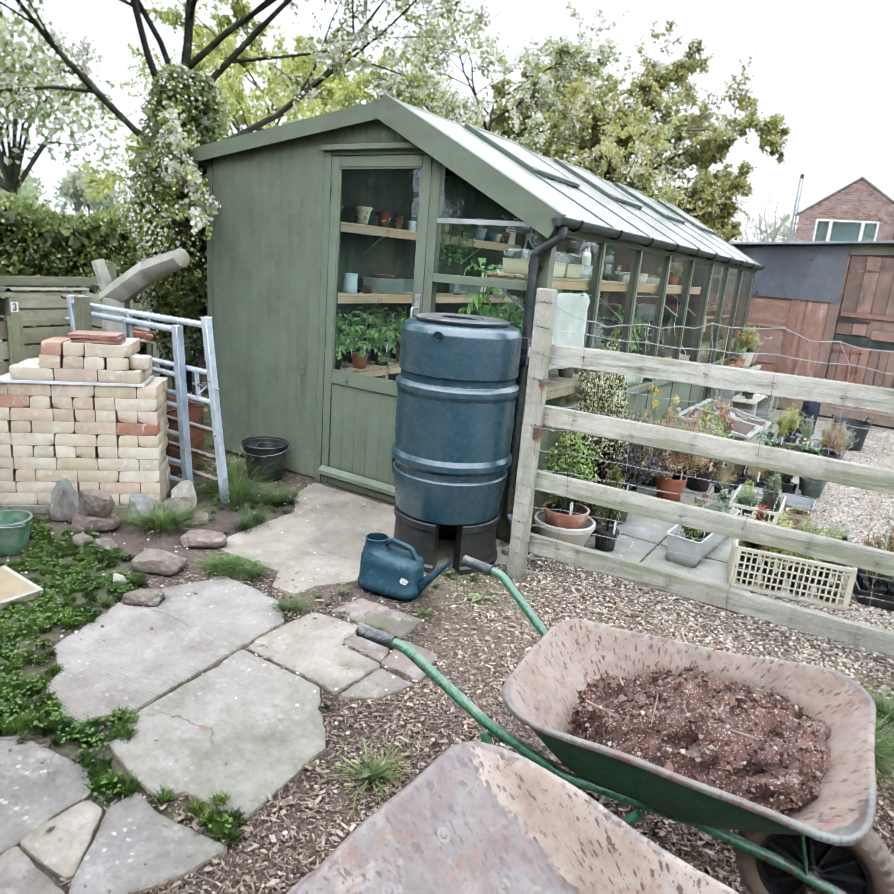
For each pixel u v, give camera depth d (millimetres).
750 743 1687
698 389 7246
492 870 1448
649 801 1710
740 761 1661
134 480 4146
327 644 2949
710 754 1677
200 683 2609
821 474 3076
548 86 15293
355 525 4274
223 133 5347
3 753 2165
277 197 4747
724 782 1632
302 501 4605
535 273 3745
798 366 9326
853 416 9048
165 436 4378
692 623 3376
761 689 1998
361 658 2865
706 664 2073
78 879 1754
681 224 7257
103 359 3931
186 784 2112
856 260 8726
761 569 3746
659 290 5554
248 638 2941
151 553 3467
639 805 1774
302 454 5062
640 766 1594
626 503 3477
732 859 1988
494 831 1514
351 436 4782
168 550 3725
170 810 2012
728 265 7131
